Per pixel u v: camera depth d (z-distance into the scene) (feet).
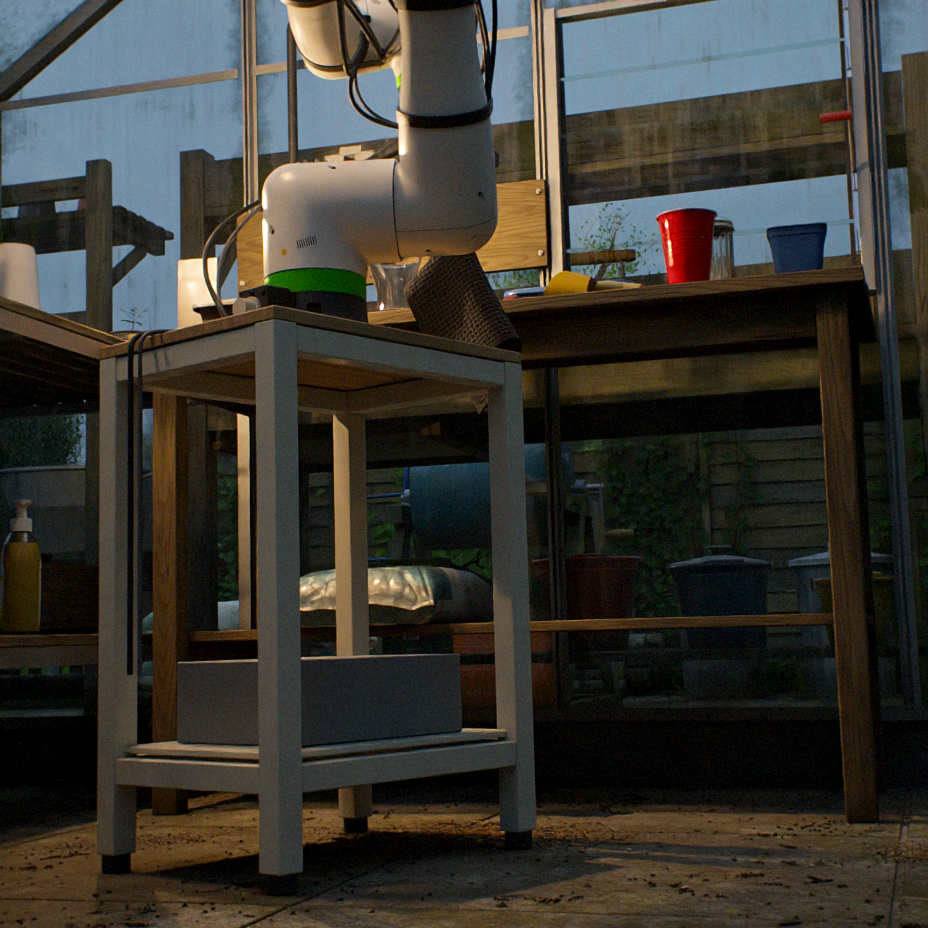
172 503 8.192
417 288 7.252
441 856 6.221
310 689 5.774
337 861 6.149
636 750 8.979
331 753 5.655
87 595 9.203
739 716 8.733
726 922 4.663
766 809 7.579
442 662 6.341
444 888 5.429
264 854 5.400
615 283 7.773
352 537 7.152
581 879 5.549
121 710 6.091
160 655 8.113
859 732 7.007
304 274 6.311
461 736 6.200
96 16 10.615
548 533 9.269
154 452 8.258
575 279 7.818
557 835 6.720
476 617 8.626
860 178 8.845
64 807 8.614
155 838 7.069
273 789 5.394
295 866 5.396
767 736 8.764
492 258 9.415
